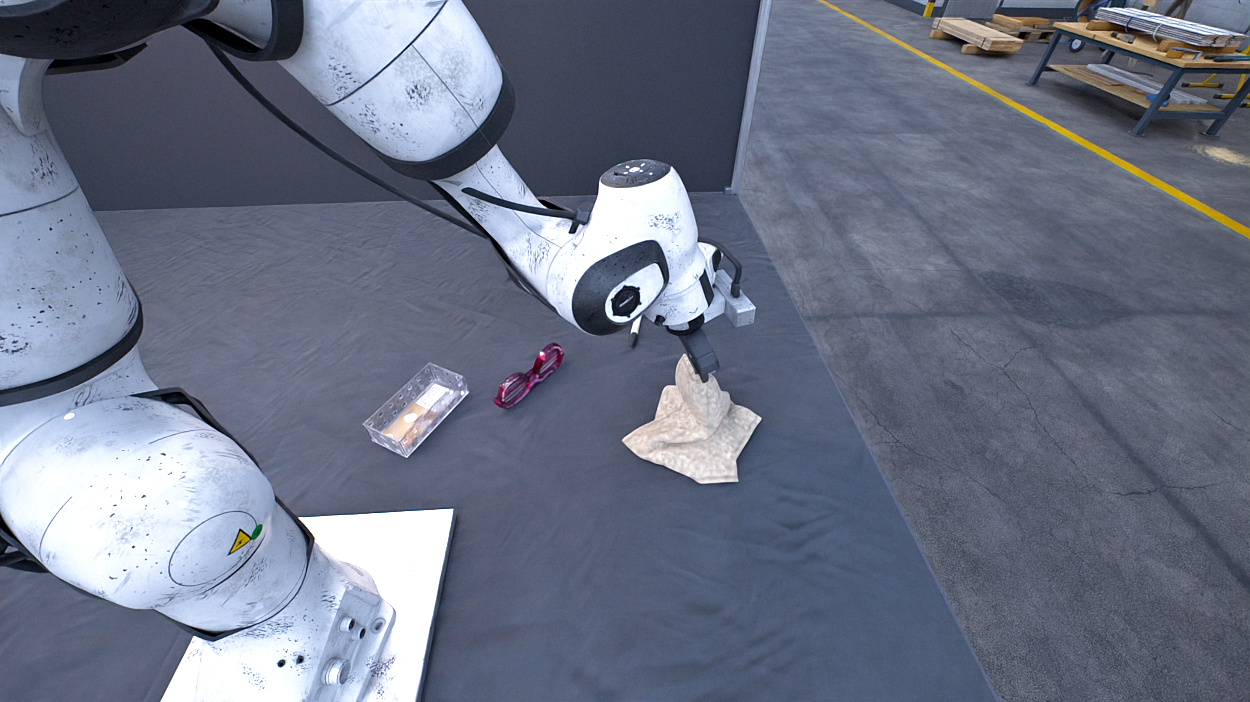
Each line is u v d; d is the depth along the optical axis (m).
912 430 1.876
